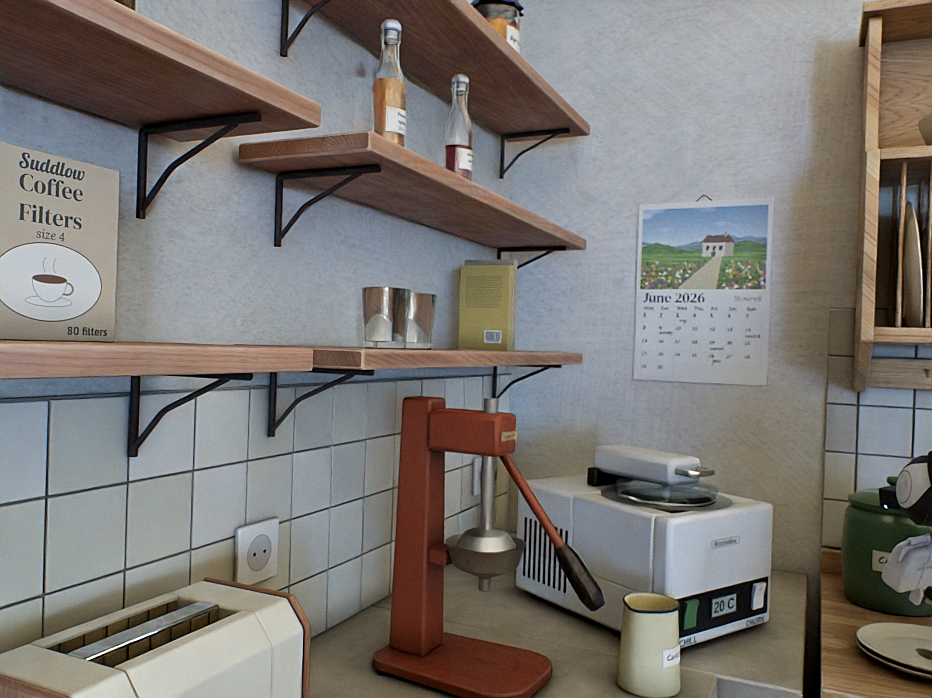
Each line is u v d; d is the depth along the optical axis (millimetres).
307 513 1176
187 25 957
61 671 638
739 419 1729
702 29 1772
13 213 643
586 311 1880
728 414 1739
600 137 1870
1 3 551
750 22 1728
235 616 777
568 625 1294
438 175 1104
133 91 741
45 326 671
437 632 1122
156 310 927
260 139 1087
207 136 898
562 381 1904
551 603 1403
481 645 1139
